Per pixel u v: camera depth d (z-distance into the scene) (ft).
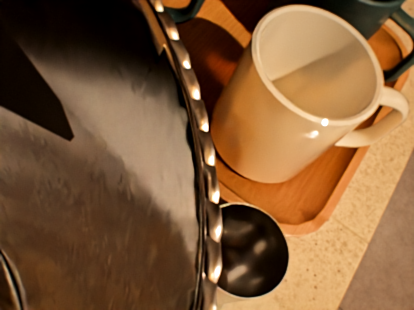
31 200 0.775
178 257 0.379
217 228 0.361
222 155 1.149
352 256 1.176
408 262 4.772
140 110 0.464
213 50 1.299
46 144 0.672
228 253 0.937
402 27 1.163
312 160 1.087
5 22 0.596
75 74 0.556
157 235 0.429
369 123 1.286
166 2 1.323
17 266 0.918
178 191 0.399
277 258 0.835
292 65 1.172
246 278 0.904
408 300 4.606
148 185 0.458
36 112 0.332
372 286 4.566
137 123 0.473
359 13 1.122
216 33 1.324
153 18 0.420
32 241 0.823
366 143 1.180
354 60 1.069
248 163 1.105
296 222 1.117
